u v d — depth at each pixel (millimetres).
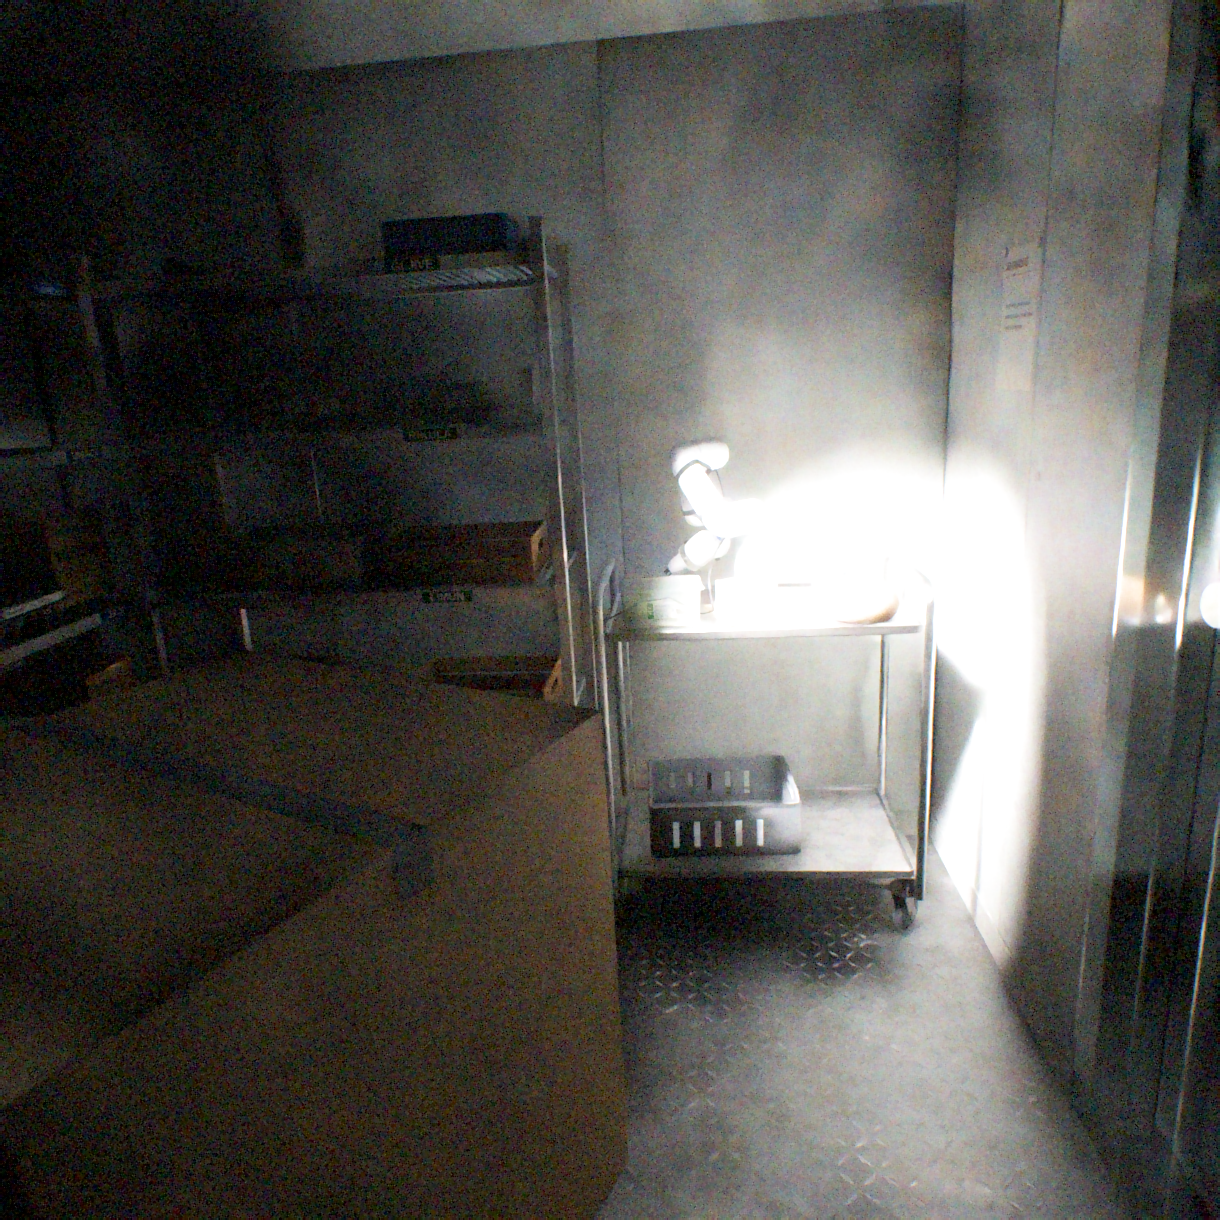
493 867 1183
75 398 2610
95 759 1326
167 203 2438
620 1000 2059
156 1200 785
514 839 1221
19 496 2512
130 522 2183
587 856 1400
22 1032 746
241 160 2389
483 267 1943
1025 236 1799
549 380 1993
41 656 2577
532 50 2250
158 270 2488
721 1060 1860
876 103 2205
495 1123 1238
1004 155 1901
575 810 1357
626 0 2007
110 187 2441
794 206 2284
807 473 2458
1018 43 1803
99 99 2384
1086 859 1596
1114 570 1455
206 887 954
